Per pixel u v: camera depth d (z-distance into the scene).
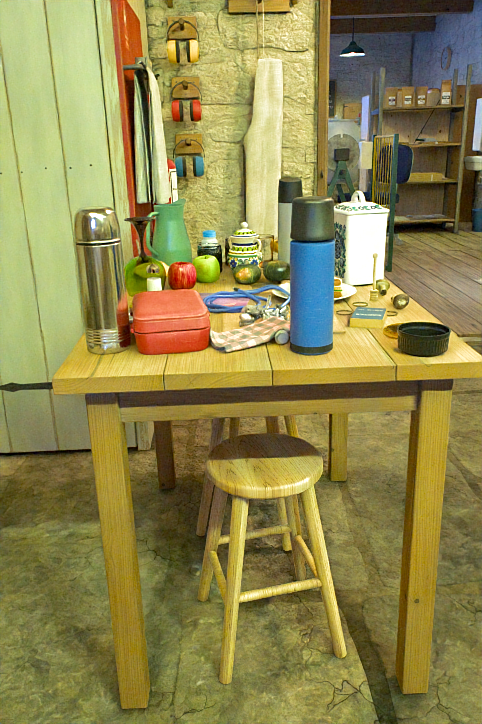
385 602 1.583
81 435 2.365
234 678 1.374
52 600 1.628
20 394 2.302
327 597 1.380
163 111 3.042
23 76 1.958
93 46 1.938
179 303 1.166
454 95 7.314
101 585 1.675
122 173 2.061
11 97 1.976
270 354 1.104
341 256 1.568
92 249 1.063
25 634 1.519
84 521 1.959
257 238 1.726
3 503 2.079
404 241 6.969
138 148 2.060
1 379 2.280
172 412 1.109
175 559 1.771
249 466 1.343
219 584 1.417
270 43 2.954
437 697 1.317
